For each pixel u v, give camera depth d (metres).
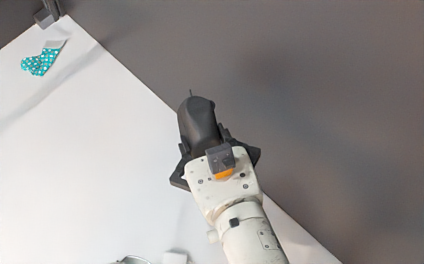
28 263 0.952
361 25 0.479
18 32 1.193
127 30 0.988
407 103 0.504
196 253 0.976
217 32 0.717
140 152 1.071
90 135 1.085
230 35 0.694
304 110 0.683
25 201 1.010
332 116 0.638
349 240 0.868
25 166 1.046
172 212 1.013
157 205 1.018
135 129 1.095
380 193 0.674
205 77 0.860
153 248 0.978
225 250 0.633
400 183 0.617
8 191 1.019
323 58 0.567
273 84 0.699
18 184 1.027
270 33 0.615
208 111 0.766
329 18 0.510
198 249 0.980
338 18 0.499
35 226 0.987
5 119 1.096
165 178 1.046
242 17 0.638
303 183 0.853
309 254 0.981
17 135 1.079
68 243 0.975
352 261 0.926
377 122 0.570
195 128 0.752
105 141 1.079
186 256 0.946
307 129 0.713
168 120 1.108
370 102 0.554
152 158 1.065
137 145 1.078
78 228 0.990
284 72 0.654
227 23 0.677
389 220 0.705
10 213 0.997
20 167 1.044
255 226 0.622
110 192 1.027
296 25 0.563
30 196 1.016
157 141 1.084
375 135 0.591
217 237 0.652
